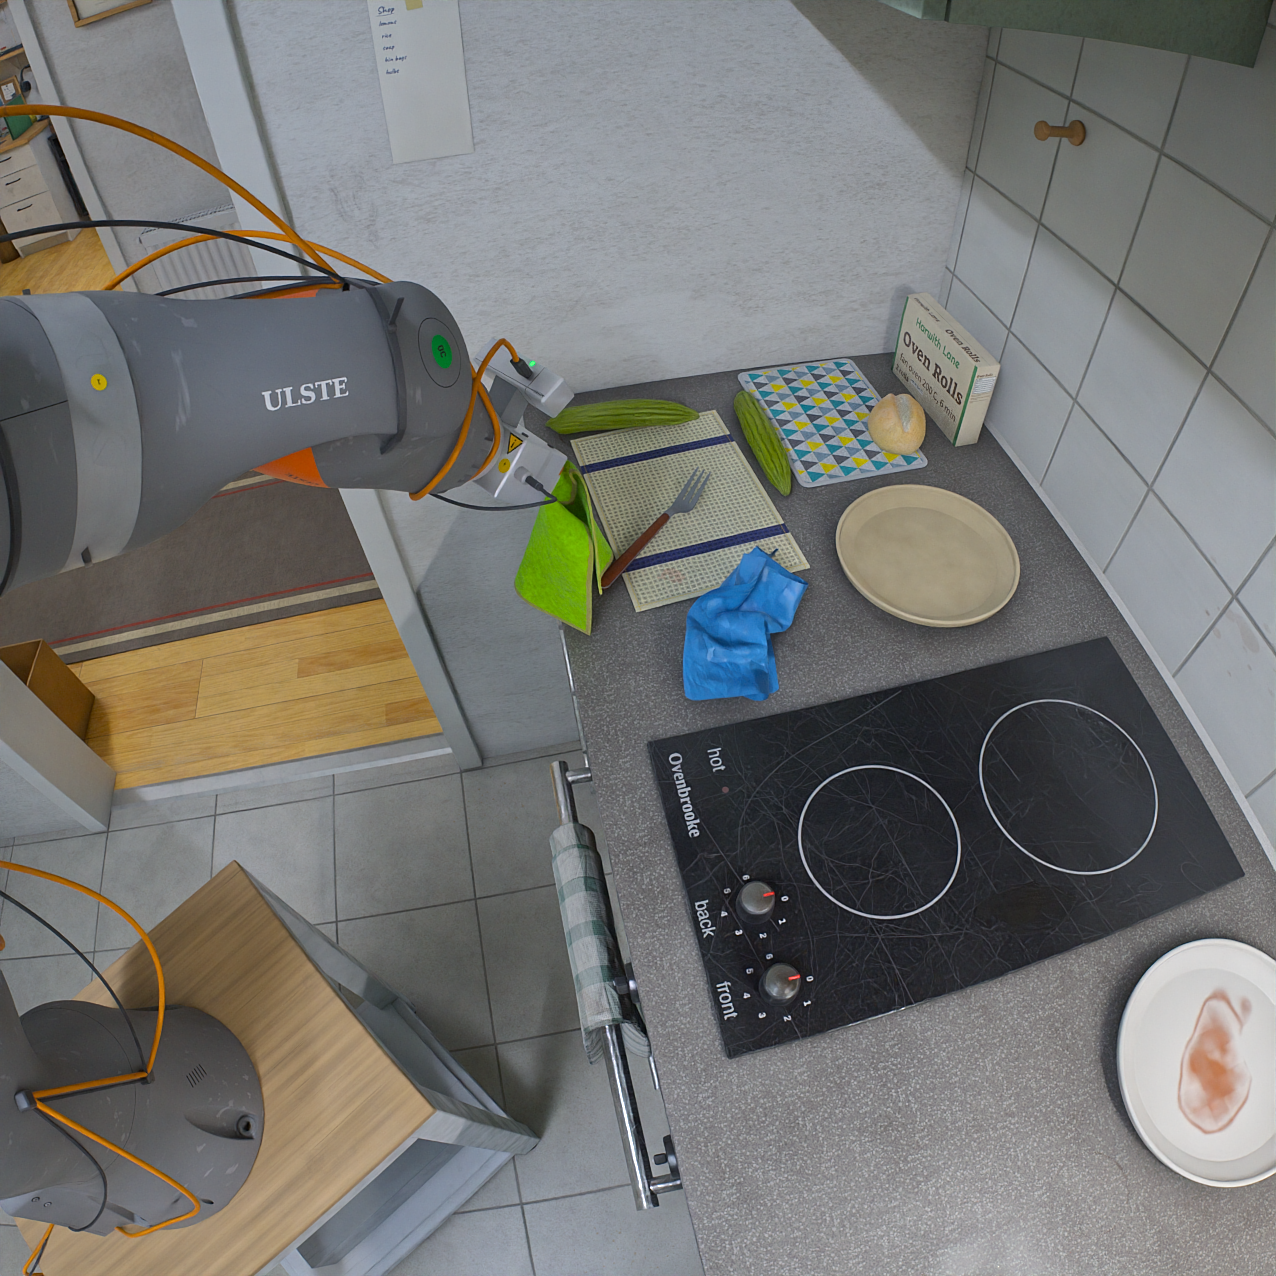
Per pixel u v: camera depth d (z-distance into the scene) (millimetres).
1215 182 537
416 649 1389
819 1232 474
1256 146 481
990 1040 552
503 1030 1390
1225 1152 464
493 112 755
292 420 372
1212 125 517
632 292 970
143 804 1689
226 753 1777
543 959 1476
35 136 3549
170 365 321
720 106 798
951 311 1034
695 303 1000
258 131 693
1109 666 757
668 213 893
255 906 818
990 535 869
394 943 1497
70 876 1570
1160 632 753
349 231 821
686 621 770
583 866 836
